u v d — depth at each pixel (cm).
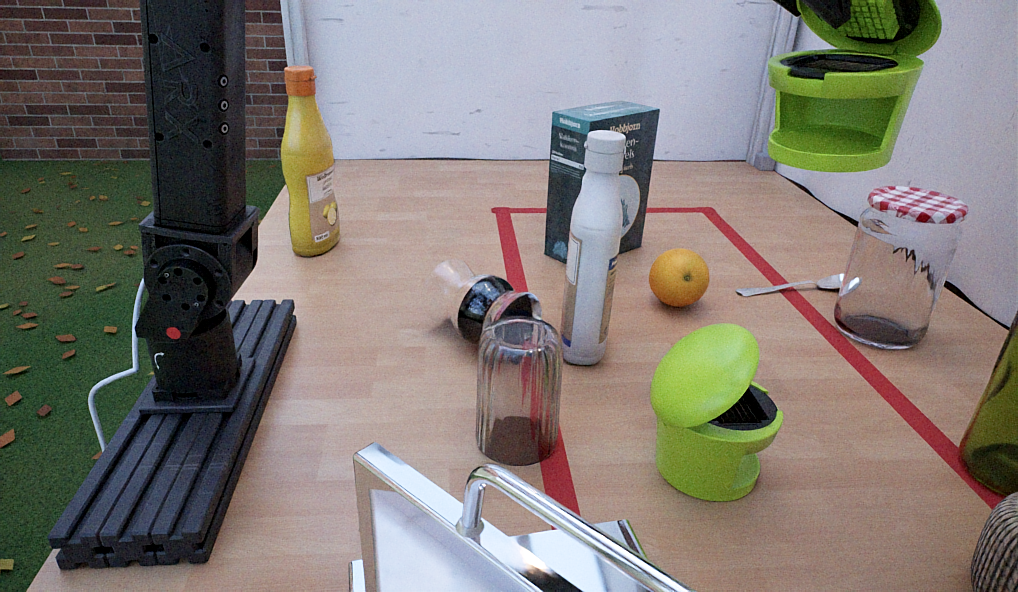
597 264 59.6
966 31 80.2
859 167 42.6
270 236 91.0
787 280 83.4
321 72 116.9
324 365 63.8
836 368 66.0
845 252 91.8
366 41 115.5
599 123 77.0
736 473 47.9
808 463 53.6
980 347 70.4
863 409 60.2
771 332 71.9
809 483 51.6
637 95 124.4
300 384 61.0
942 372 65.9
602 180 58.6
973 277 79.9
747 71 123.5
